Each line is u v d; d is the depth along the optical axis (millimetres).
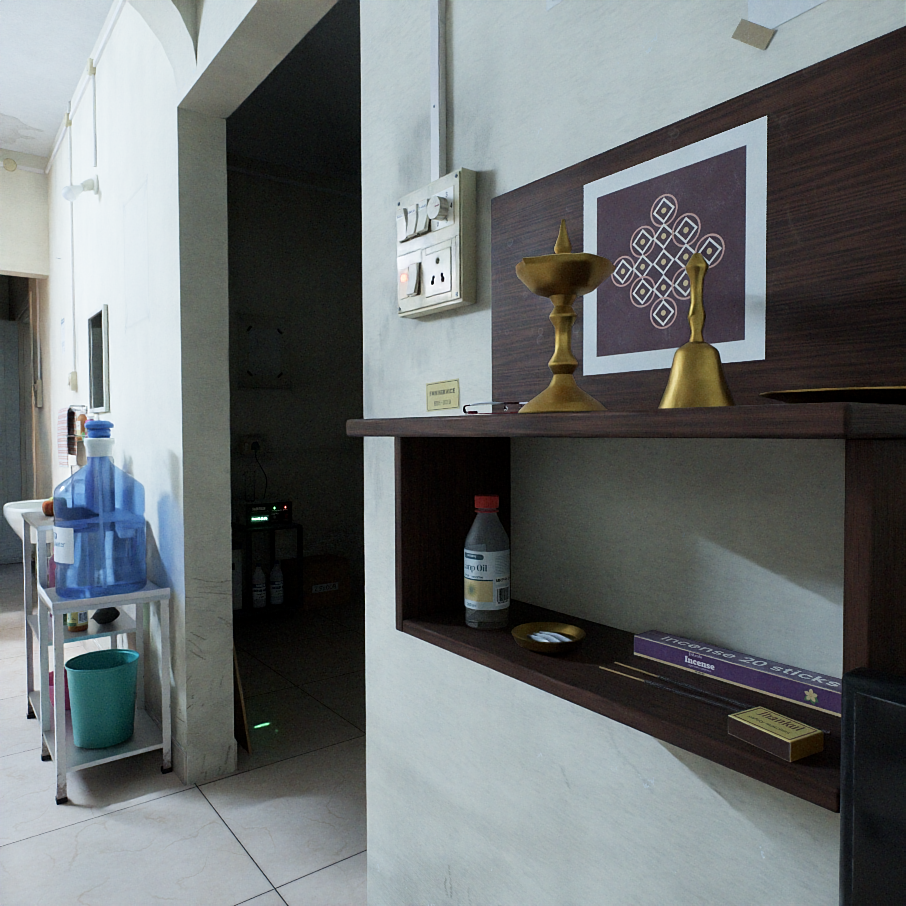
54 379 4264
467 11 984
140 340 2529
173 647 2265
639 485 763
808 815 622
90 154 3205
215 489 2204
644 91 747
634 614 772
